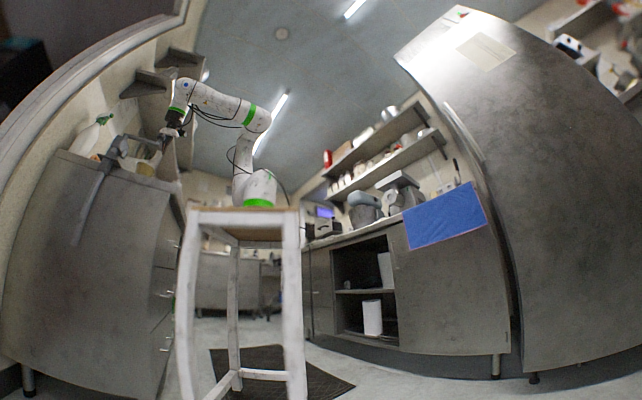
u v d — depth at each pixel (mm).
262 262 2340
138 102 619
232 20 851
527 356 151
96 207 258
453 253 574
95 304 165
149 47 457
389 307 1278
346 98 1686
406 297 683
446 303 525
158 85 586
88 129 269
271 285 2582
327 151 2267
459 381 325
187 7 522
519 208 341
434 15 794
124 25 457
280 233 664
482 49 447
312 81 1492
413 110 1333
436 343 480
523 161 342
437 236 631
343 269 1237
